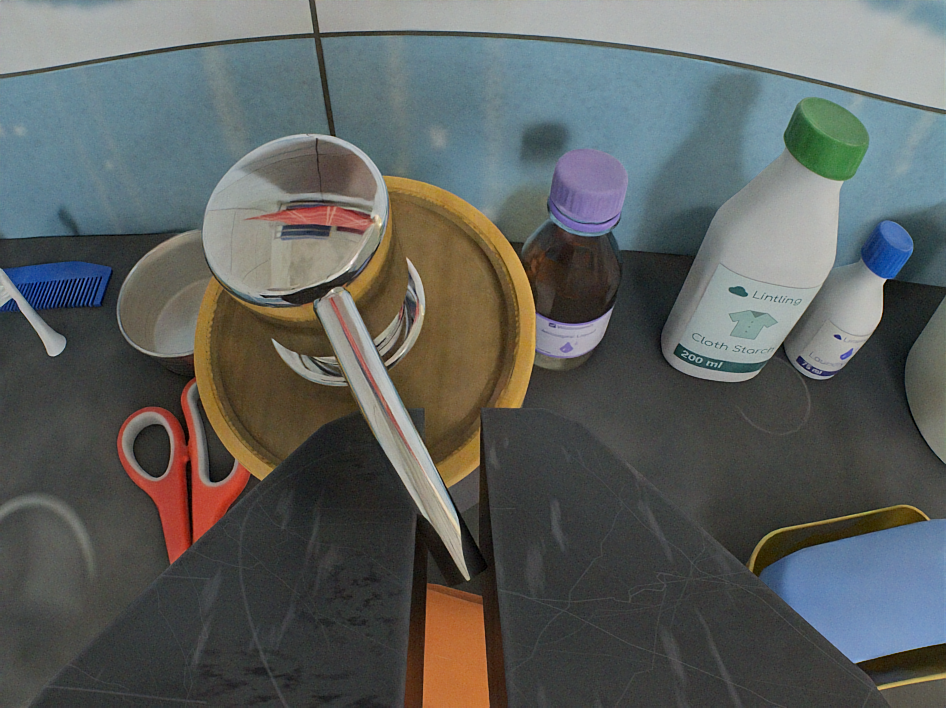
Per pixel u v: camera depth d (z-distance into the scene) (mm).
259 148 83
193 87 286
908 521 256
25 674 228
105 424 306
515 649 51
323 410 121
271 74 281
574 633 53
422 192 132
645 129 298
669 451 302
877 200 314
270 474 78
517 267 125
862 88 252
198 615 53
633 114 291
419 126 308
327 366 109
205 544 64
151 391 318
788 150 207
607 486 75
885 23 221
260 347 126
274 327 86
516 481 77
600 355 333
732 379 318
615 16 245
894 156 284
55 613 246
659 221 354
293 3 247
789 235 229
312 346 92
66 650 237
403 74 281
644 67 267
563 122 300
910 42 226
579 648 51
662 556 62
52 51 257
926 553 215
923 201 307
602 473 78
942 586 206
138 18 246
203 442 293
